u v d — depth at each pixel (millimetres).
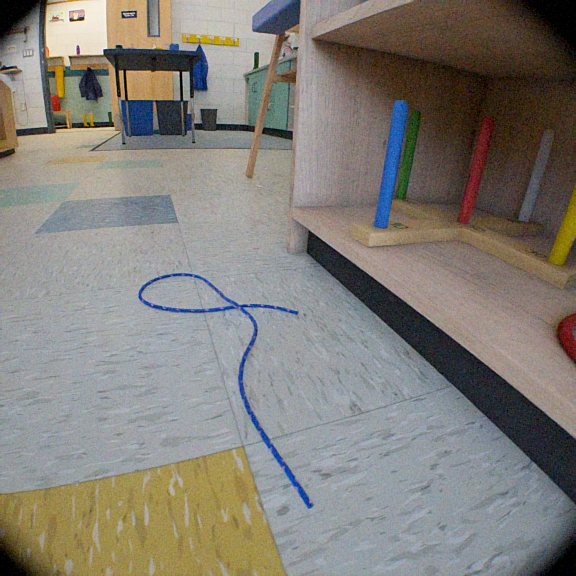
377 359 357
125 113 3426
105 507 202
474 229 452
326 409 292
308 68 476
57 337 358
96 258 555
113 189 1045
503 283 339
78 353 337
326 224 490
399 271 350
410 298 320
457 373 318
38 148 2393
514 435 261
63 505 199
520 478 233
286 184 1240
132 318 401
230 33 4624
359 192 606
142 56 2390
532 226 511
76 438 247
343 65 490
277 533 198
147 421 269
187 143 2729
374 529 202
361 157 574
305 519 207
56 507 197
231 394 302
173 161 1680
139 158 1766
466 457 251
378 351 370
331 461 247
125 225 719
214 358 345
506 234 495
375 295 434
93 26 5458
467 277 347
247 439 260
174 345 360
